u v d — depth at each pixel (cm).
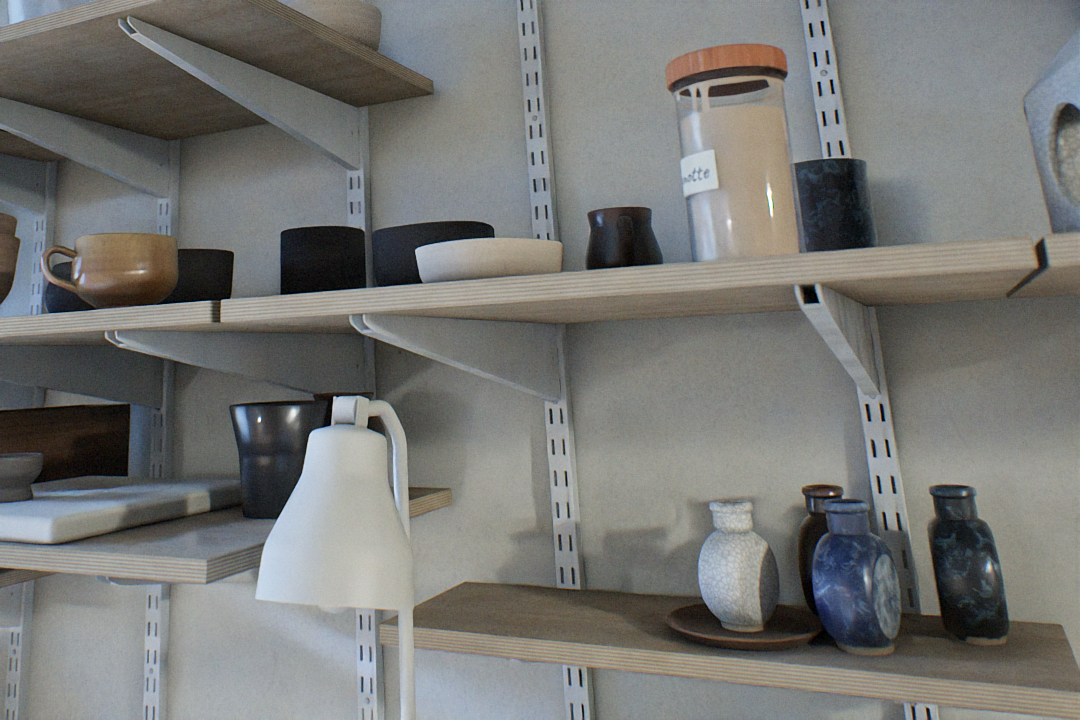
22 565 82.9
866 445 93.1
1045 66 94.1
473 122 121.9
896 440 93.4
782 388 99.0
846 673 73.7
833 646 79.5
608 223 95.8
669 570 100.5
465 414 114.4
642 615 91.3
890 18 101.5
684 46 111.2
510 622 90.6
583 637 84.8
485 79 122.3
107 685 130.1
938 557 79.9
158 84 114.7
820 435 96.5
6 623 135.5
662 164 109.6
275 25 96.6
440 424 115.6
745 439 99.7
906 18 100.8
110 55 103.7
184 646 125.7
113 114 127.1
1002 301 91.7
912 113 98.7
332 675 115.4
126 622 130.7
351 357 117.9
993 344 91.3
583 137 114.6
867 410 95.1
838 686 73.8
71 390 120.1
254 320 77.2
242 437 95.7
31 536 83.9
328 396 104.4
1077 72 57.7
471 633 87.7
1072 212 60.4
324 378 112.1
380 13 119.9
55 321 87.0
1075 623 84.3
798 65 104.9
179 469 131.9
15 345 112.4
